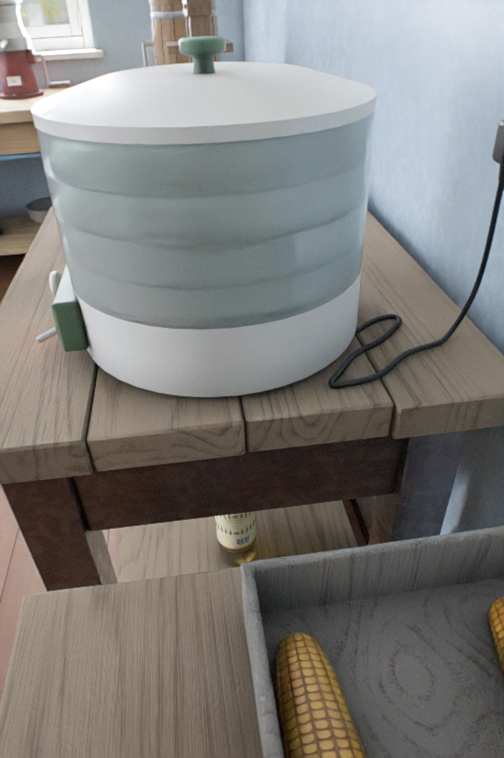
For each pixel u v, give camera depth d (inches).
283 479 25.54
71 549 25.45
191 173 48.73
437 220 31.06
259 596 14.18
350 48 42.50
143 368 21.25
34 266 32.90
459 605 14.71
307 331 20.95
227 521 38.60
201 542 43.76
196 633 14.61
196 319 19.89
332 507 46.35
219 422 20.55
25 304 28.85
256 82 17.83
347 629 14.26
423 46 30.25
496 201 21.27
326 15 47.81
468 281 28.30
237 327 19.63
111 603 15.40
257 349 20.35
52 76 99.50
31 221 107.61
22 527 24.18
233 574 16.09
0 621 47.77
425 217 32.58
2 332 26.51
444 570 14.70
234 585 15.79
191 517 26.17
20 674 13.77
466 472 30.69
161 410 21.23
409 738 12.07
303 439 21.62
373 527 31.43
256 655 11.73
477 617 14.40
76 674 13.76
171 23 66.81
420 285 29.41
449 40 27.34
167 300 21.48
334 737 10.72
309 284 22.30
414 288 29.14
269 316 20.22
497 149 20.21
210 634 14.58
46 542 24.95
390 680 13.14
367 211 39.27
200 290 22.11
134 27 96.91
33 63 90.27
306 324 20.74
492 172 24.95
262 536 44.09
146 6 95.32
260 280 22.72
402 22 32.57
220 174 48.19
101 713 12.97
